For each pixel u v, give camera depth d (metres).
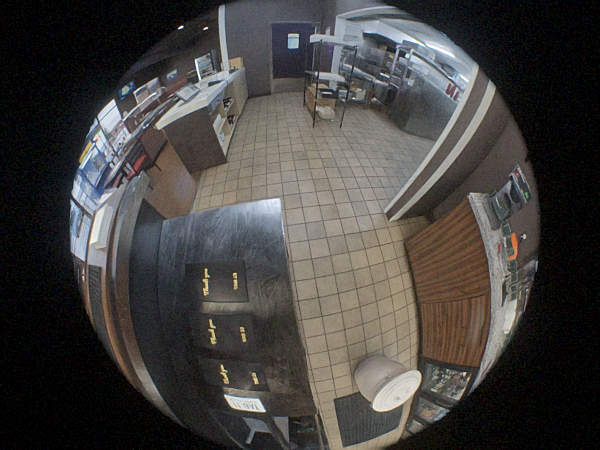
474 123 0.285
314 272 1.205
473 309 0.394
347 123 2.151
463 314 0.470
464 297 0.506
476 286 0.422
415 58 2.021
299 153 1.744
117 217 0.192
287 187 1.524
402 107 1.990
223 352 0.307
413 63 1.004
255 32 0.989
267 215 0.498
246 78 2.114
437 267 0.814
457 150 0.516
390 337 0.961
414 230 1.394
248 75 2.054
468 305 0.450
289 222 1.371
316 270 1.212
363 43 2.141
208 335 0.317
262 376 0.278
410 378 0.404
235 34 0.881
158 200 1.429
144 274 0.307
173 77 2.162
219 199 1.446
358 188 1.563
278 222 0.489
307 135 1.917
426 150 2.129
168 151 1.885
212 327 0.331
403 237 1.356
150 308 0.280
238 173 1.592
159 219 0.446
